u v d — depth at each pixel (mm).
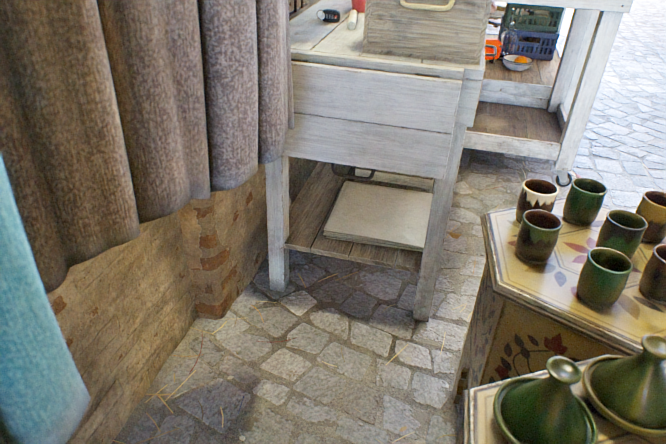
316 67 1083
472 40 1047
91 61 494
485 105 2509
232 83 668
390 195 1637
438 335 1415
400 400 1236
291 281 1587
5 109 470
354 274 1627
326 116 1138
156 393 1222
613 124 2758
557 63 2916
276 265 1486
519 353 879
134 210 612
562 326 790
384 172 1700
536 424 550
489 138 2099
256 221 1545
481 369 965
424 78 1041
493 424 603
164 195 639
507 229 949
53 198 539
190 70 604
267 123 783
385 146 1139
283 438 1139
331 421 1178
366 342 1385
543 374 668
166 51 571
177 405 1201
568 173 2119
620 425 581
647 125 2763
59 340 392
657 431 569
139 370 1175
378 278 1610
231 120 694
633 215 868
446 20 1039
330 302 1515
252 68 692
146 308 1166
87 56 489
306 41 1175
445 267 1669
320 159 1199
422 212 1560
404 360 1336
